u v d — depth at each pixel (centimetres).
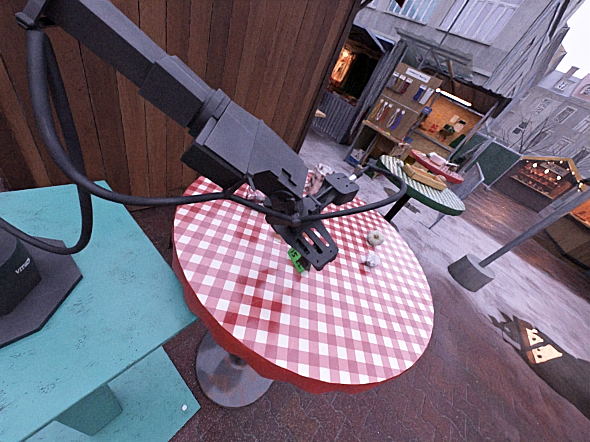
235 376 108.5
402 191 23.2
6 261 25.3
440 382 155.8
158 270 39.6
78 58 93.4
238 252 41.1
